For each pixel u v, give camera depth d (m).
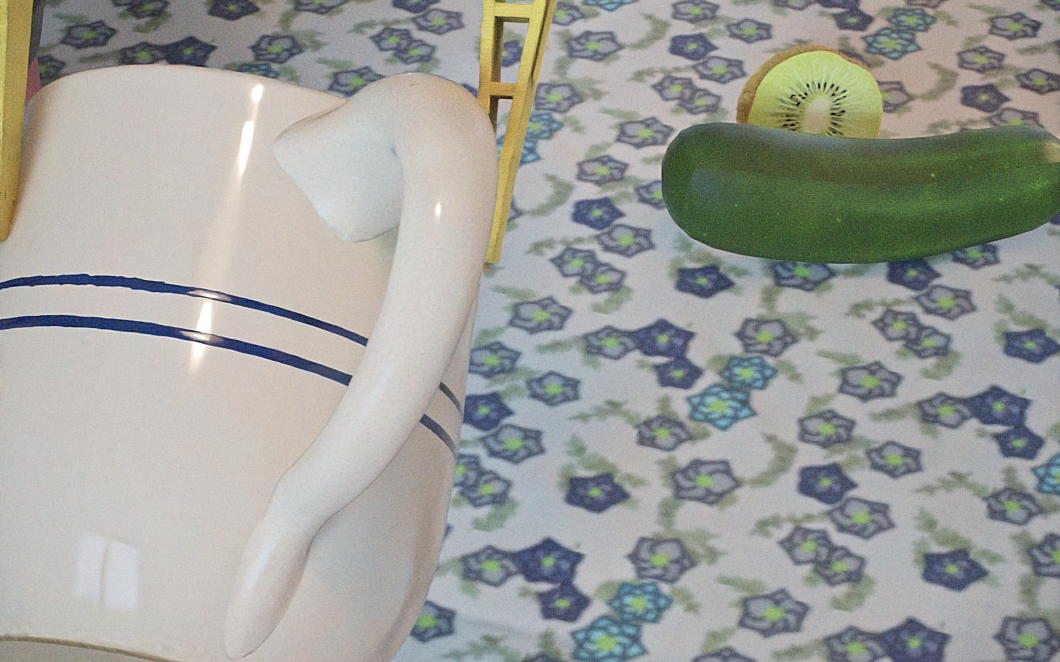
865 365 0.970
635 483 0.926
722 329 0.988
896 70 1.113
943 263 1.014
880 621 0.872
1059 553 0.894
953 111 1.090
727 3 1.155
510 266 1.020
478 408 0.958
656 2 1.157
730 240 0.986
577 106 1.099
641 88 1.108
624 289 1.007
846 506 0.914
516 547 0.904
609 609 0.880
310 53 1.134
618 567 0.895
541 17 0.468
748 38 1.134
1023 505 0.912
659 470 0.931
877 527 0.906
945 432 0.942
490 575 0.894
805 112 1.037
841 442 0.939
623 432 0.946
